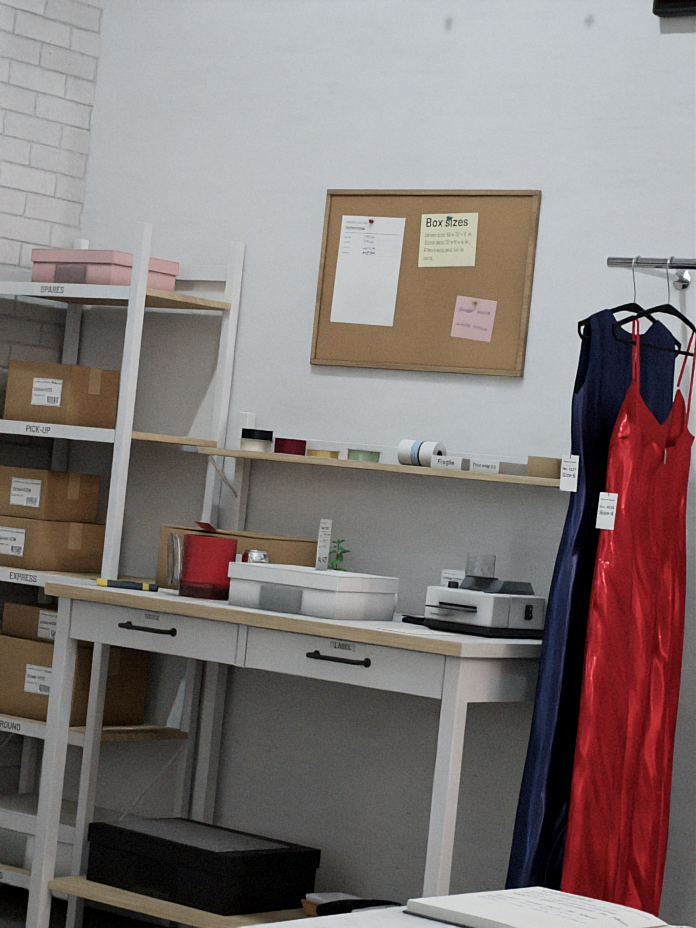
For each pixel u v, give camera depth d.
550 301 5.656
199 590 5.597
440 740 4.992
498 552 5.697
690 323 5.182
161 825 5.802
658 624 5.166
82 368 6.238
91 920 6.249
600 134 5.602
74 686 6.055
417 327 5.878
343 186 6.069
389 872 5.829
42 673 6.120
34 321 6.520
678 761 5.357
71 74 6.563
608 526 4.980
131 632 5.560
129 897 5.583
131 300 5.947
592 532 5.080
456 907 2.536
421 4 5.956
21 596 6.556
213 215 6.336
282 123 6.210
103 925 6.198
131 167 6.534
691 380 5.189
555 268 5.653
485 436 5.744
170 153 6.447
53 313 6.575
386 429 5.930
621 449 5.010
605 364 5.061
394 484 5.902
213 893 5.487
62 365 6.218
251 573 5.426
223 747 6.184
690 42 5.469
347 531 5.983
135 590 5.683
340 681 5.171
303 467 6.085
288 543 5.813
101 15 6.638
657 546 5.117
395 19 6.003
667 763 5.207
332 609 5.296
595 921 2.550
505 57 5.786
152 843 5.617
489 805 5.662
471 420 5.773
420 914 2.540
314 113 6.145
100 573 6.355
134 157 6.529
